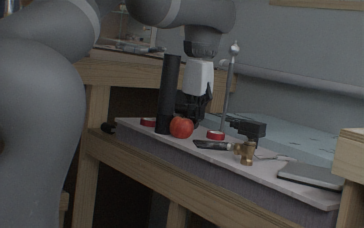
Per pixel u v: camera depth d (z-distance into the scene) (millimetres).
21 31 877
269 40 2041
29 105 771
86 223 1866
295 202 1113
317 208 1071
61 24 928
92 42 995
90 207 1860
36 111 776
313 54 1883
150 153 1516
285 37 1980
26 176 801
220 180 1291
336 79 1811
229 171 1267
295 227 1088
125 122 1570
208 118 1687
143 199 2573
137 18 1283
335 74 1814
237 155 1344
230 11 1414
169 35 2529
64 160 839
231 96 2208
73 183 2285
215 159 1266
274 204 1157
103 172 2375
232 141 1518
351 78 1767
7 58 772
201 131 1601
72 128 823
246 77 2139
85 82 1705
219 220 1263
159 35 2591
